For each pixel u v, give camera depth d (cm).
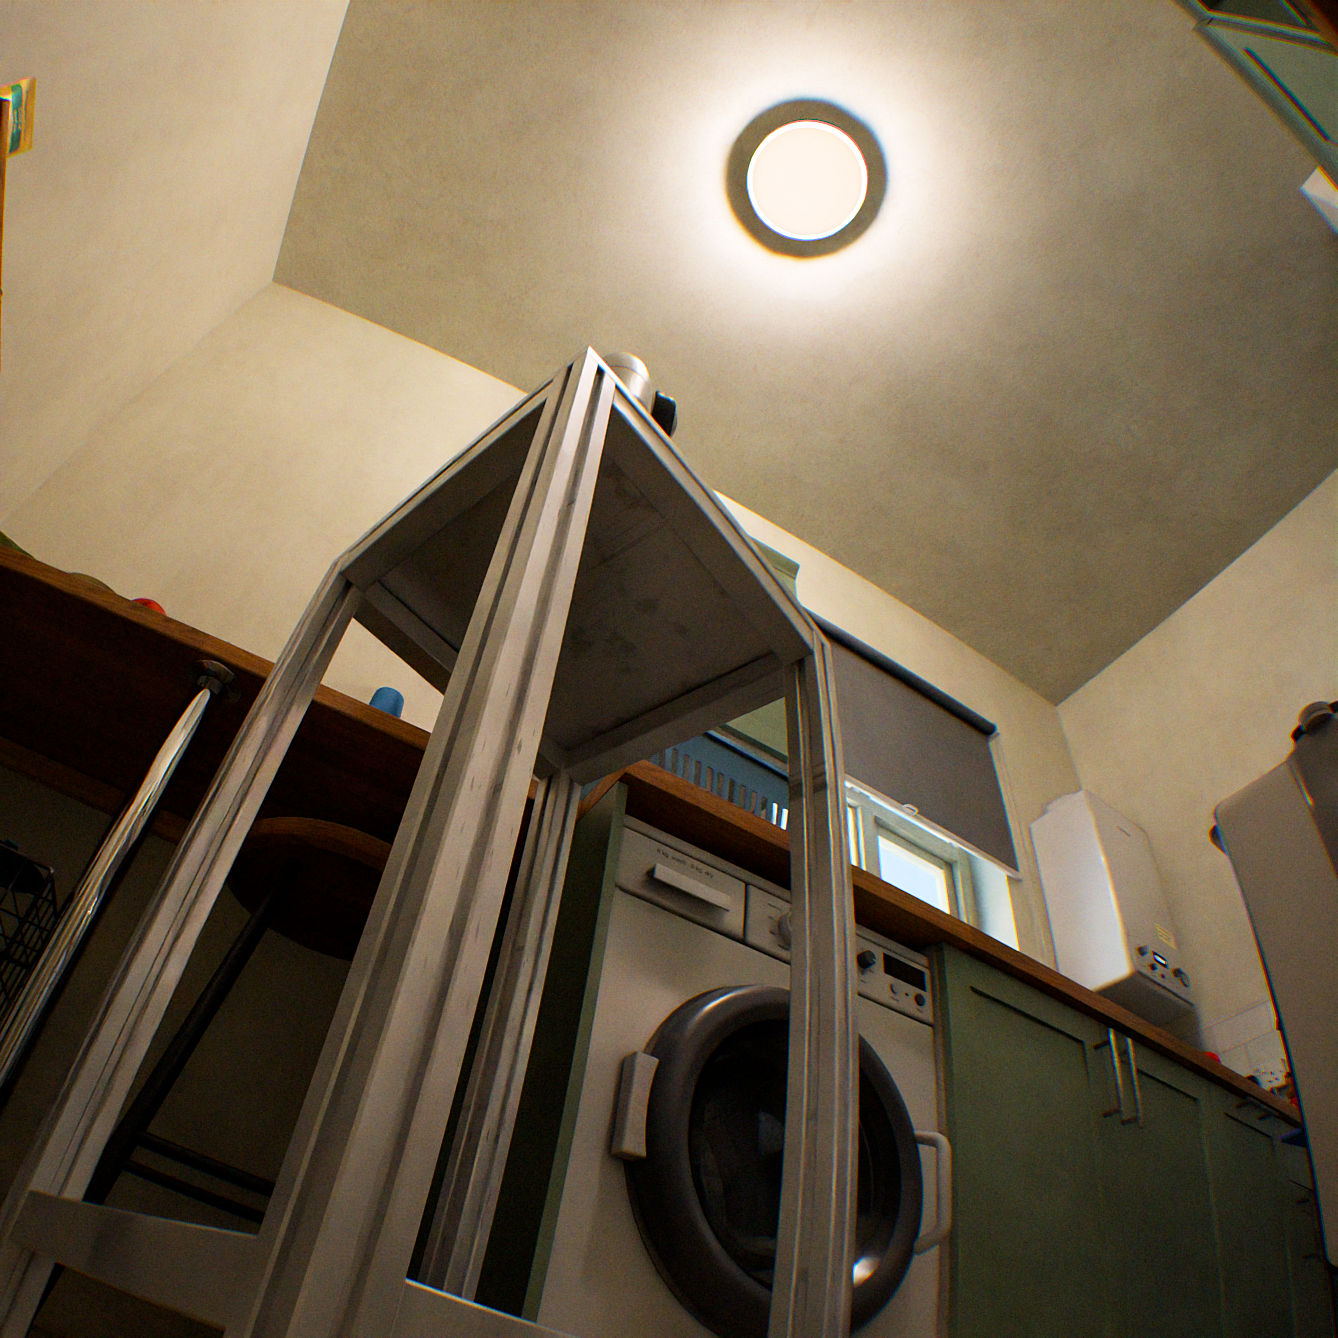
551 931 91.9
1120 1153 108.7
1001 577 282.0
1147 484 232.0
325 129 229.3
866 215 205.7
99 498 190.5
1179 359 196.7
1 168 95.4
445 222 246.0
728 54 182.9
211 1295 27.5
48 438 179.4
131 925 139.9
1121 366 207.4
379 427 243.5
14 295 136.4
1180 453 218.6
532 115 212.3
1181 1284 99.6
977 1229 92.4
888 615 294.9
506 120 215.3
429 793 38.5
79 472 193.1
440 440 250.3
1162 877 235.4
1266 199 147.5
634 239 234.5
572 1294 76.7
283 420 230.2
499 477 74.6
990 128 172.4
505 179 230.1
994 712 288.6
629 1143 84.4
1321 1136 52.7
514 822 38.0
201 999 86.7
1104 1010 122.5
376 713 119.2
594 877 105.4
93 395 190.8
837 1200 47.5
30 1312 46.1
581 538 52.3
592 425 60.8
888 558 293.5
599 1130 87.4
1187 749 240.4
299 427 230.7
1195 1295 99.3
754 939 108.7
